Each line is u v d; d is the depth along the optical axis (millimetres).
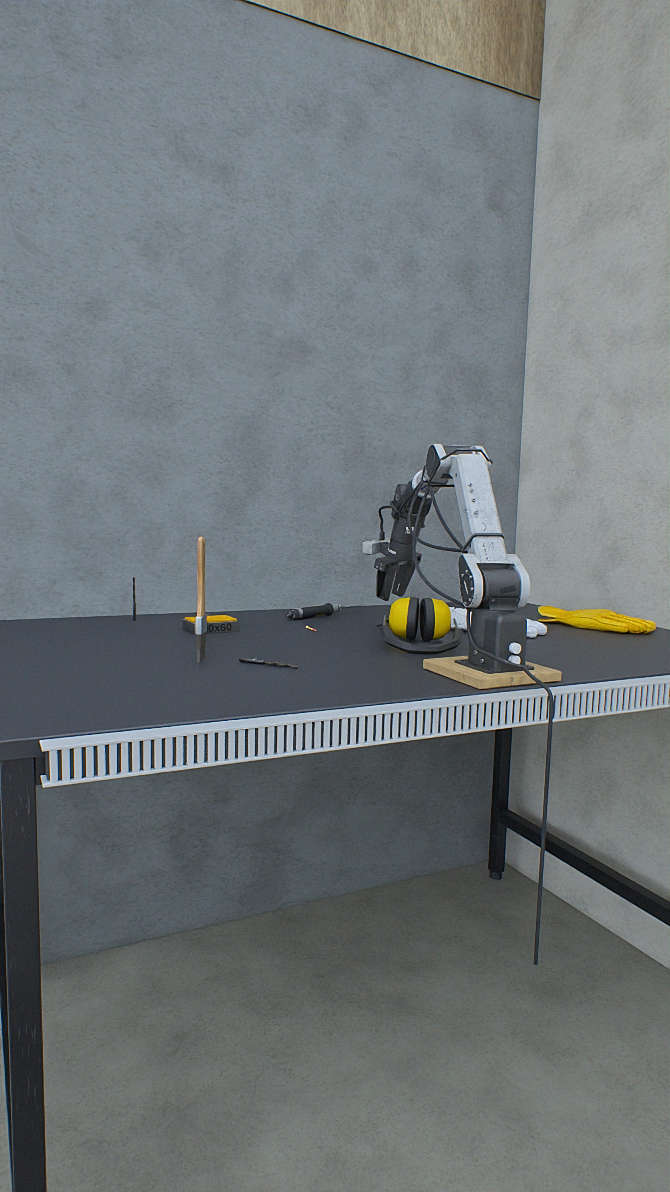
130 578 1785
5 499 1643
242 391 1850
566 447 2087
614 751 1975
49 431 1666
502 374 2190
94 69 1617
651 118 1803
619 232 1899
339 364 1956
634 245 1860
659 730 1846
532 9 2077
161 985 1740
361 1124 1361
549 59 2091
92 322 1678
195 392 1799
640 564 1879
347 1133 1341
